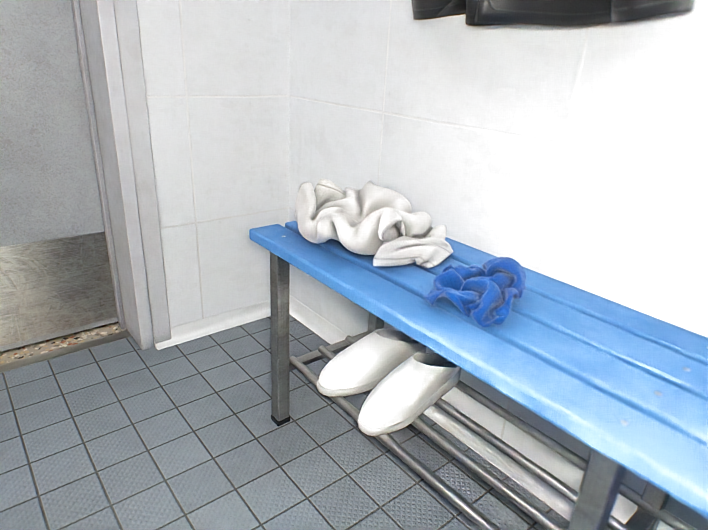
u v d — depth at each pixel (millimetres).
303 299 1613
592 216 827
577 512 565
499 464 1073
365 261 899
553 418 551
